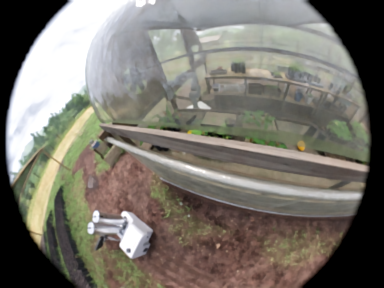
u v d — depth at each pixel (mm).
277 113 1850
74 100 24474
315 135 576
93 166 2508
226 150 243
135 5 251
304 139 604
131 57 740
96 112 612
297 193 178
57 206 1550
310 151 527
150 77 1034
